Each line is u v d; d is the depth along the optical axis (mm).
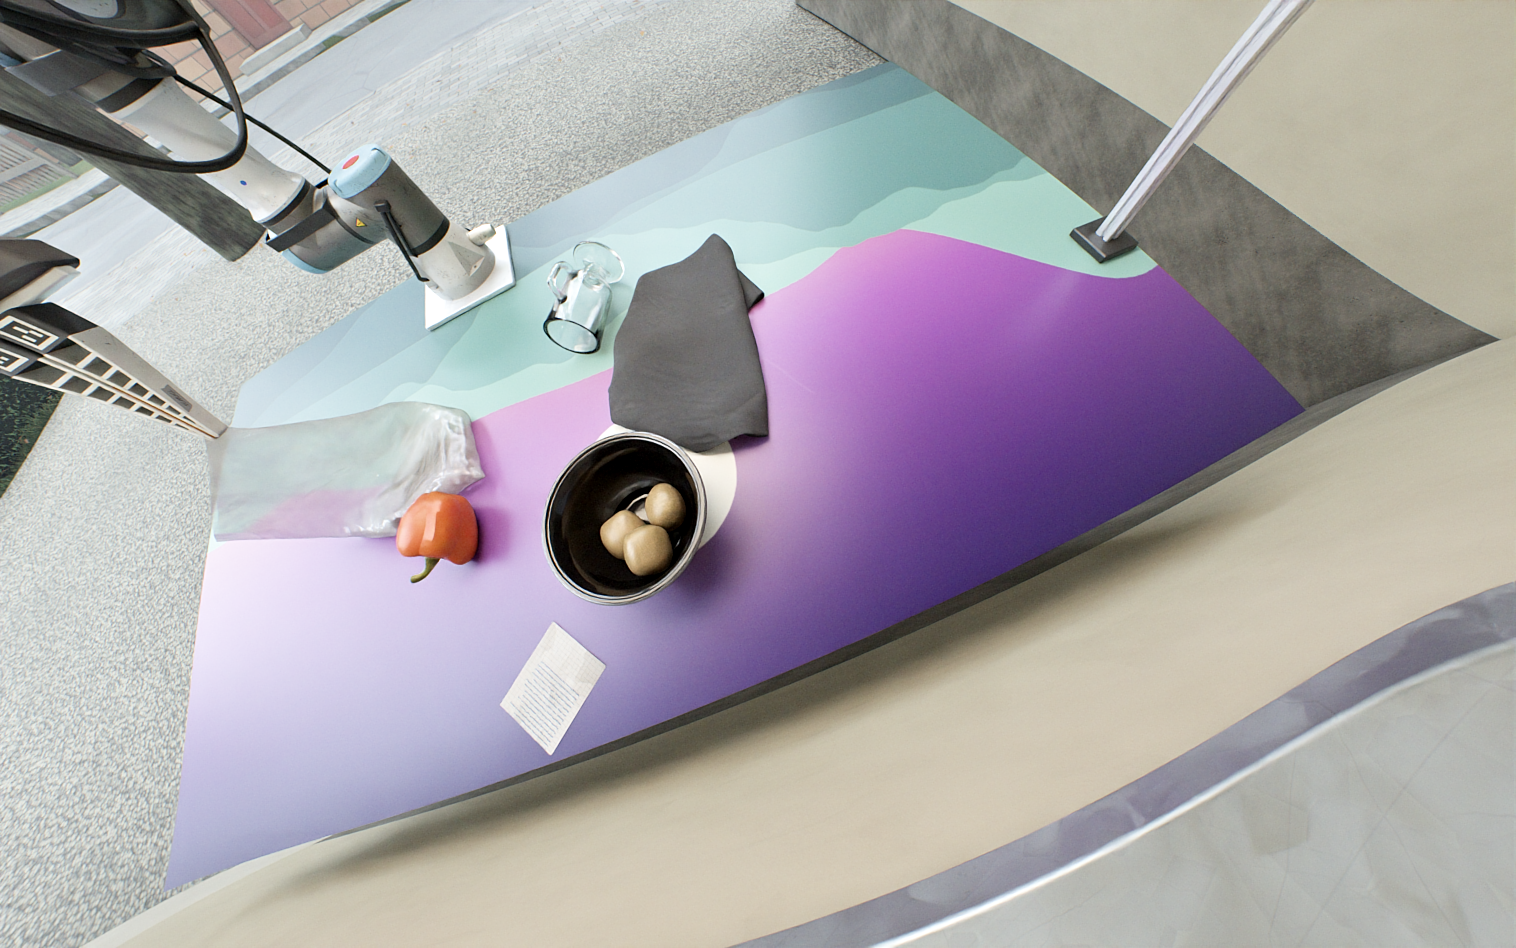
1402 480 262
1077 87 1109
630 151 1919
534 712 367
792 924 153
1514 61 533
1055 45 1099
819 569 367
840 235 504
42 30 212
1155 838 87
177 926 437
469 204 2053
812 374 439
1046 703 244
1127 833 90
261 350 2023
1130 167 1085
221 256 2742
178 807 399
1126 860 86
